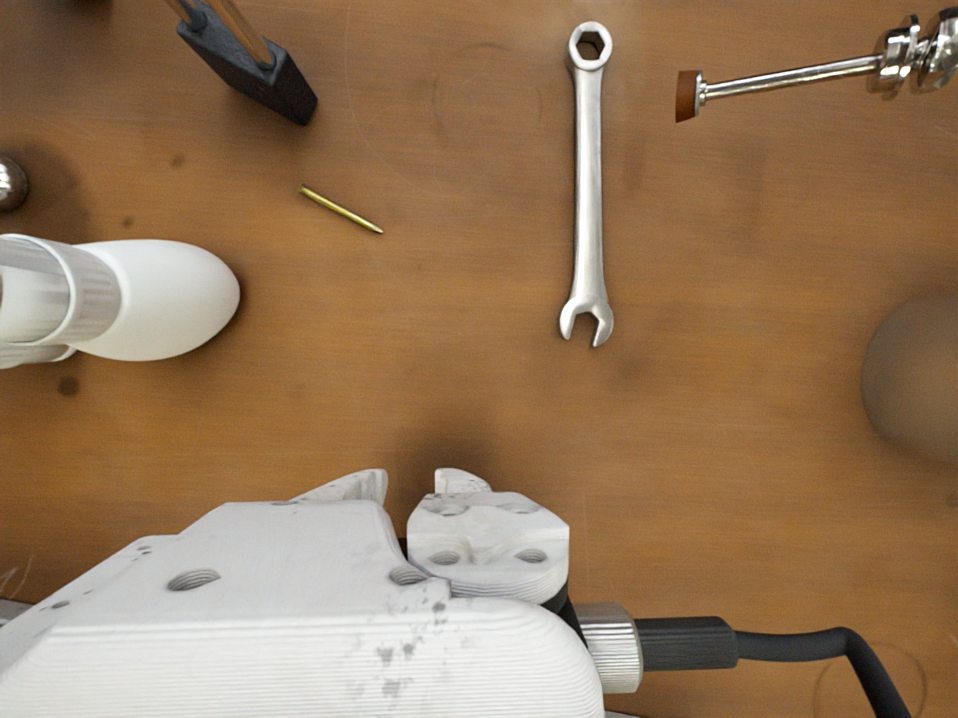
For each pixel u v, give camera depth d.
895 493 0.269
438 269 0.245
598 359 0.253
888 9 0.241
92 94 0.228
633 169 0.244
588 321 0.251
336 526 0.051
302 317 0.244
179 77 0.229
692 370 0.256
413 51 0.233
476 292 0.247
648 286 0.250
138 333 0.179
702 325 0.254
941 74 0.140
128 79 0.228
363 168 0.238
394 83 0.234
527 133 0.240
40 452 0.245
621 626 0.058
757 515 0.267
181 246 0.198
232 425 0.248
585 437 0.257
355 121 0.235
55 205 0.232
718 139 0.244
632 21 0.236
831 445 0.264
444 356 0.249
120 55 0.227
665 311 0.252
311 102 0.226
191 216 0.236
